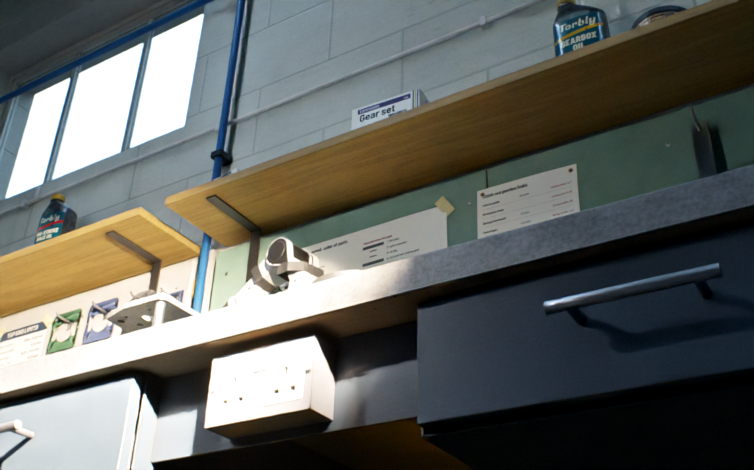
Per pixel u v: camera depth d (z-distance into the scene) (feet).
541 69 5.190
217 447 3.357
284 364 3.166
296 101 7.521
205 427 3.236
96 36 10.902
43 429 3.730
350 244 6.248
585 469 3.033
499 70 6.407
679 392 2.515
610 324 2.555
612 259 2.646
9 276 7.680
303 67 7.684
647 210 2.590
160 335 3.508
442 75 6.704
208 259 7.051
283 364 3.168
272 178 6.243
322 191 6.367
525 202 5.591
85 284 7.767
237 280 6.729
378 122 5.740
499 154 5.911
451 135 5.748
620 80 5.235
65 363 3.757
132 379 3.570
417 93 5.888
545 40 6.298
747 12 4.733
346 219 6.396
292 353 3.171
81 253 7.281
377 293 3.002
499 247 2.816
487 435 2.749
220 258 6.951
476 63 6.566
